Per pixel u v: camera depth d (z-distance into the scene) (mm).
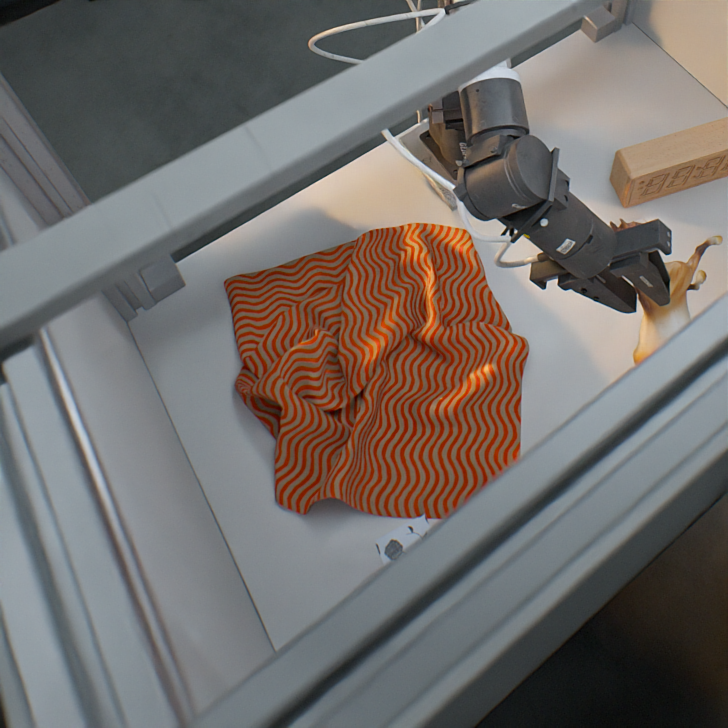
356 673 297
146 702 285
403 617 307
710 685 1374
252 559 880
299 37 2284
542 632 381
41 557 320
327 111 424
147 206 390
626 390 351
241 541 891
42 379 354
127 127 2094
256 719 282
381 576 308
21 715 283
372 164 1193
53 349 392
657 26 1313
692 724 1342
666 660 1395
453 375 1000
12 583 307
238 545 889
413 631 305
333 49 2256
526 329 1038
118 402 724
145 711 283
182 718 290
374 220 1136
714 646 1408
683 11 1240
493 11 468
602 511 322
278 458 919
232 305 1045
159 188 396
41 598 304
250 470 936
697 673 1384
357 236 1121
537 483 328
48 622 299
